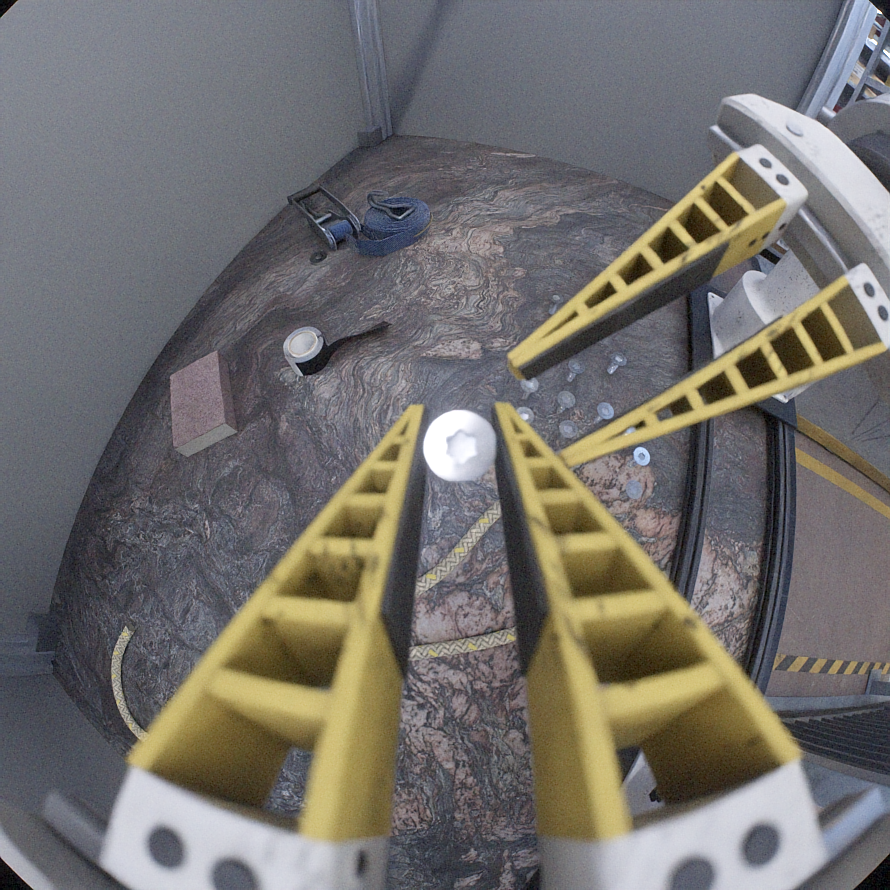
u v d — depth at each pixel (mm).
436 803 196
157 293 331
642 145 426
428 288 389
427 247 418
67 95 89
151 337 348
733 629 241
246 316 383
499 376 343
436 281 393
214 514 294
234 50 215
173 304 363
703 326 340
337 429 324
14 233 122
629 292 71
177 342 375
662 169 448
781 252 1560
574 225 441
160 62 151
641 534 283
